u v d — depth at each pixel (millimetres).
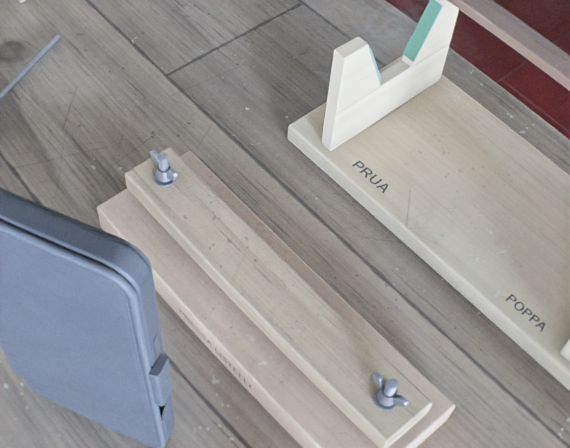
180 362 382
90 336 279
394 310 409
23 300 281
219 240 383
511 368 391
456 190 445
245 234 387
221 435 360
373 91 446
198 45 519
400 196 440
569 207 443
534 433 369
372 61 423
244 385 374
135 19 531
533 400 380
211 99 491
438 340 399
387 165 453
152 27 527
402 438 347
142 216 412
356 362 348
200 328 380
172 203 395
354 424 350
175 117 480
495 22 420
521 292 406
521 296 404
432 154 460
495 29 419
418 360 392
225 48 519
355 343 354
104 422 352
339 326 359
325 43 528
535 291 407
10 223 247
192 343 389
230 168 459
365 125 465
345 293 413
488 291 405
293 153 469
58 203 435
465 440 365
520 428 370
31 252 248
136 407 317
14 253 254
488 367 391
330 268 422
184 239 384
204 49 517
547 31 1790
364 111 453
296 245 430
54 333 292
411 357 393
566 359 382
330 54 522
